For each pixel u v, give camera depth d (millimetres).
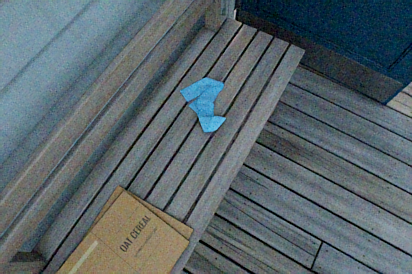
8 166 704
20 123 668
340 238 1278
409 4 1058
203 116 1023
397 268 1218
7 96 609
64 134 617
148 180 951
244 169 1423
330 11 1288
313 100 1574
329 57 1498
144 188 941
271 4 1450
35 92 668
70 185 1002
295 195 1364
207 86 1081
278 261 1248
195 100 1069
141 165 978
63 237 883
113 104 740
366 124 1508
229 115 1043
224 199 1366
